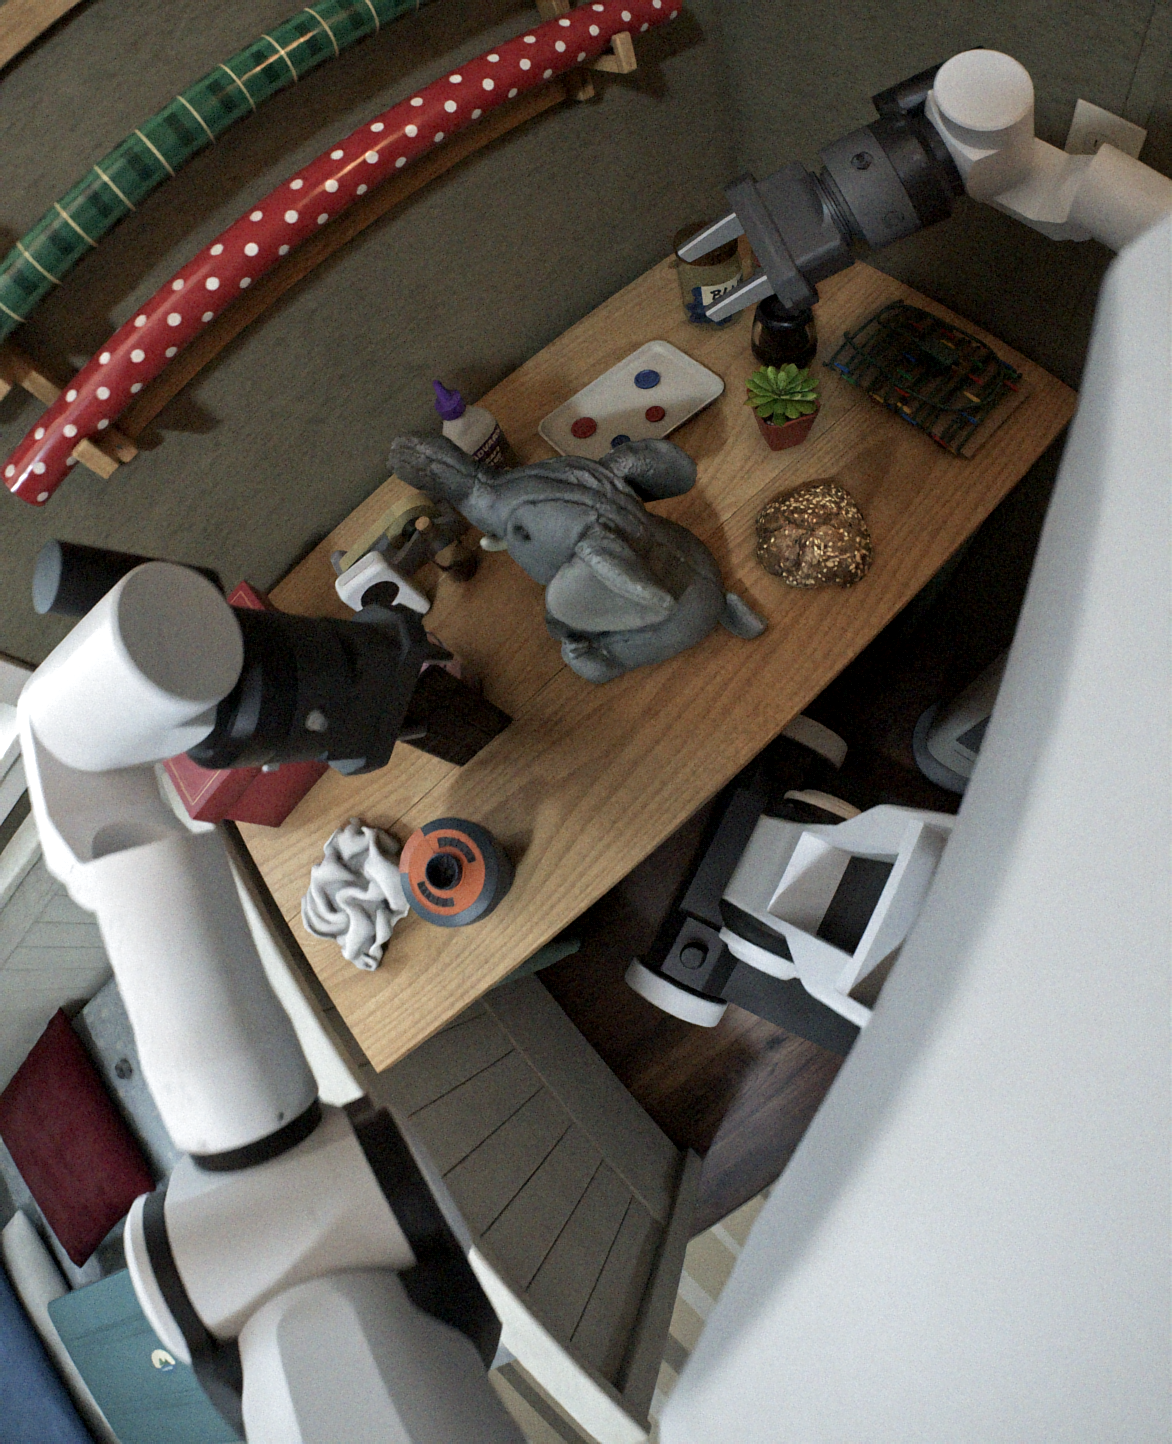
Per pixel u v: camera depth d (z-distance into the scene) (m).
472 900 0.494
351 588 0.589
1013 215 0.330
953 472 0.574
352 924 0.568
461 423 0.599
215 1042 0.206
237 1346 0.138
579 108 0.534
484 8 0.394
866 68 0.447
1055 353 0.553
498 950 0.563
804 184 0.358
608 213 0.671
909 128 0.291
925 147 0.293
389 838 0.608
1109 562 0.052
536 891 0.570
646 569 0.431
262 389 0.579
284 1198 0.184
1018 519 0.809
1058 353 0.551
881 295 0.661
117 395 0.403
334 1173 0.196
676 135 0.625
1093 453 0.066
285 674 0.300
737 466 0.642
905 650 1.263
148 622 0.214
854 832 0.476
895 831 0.429
